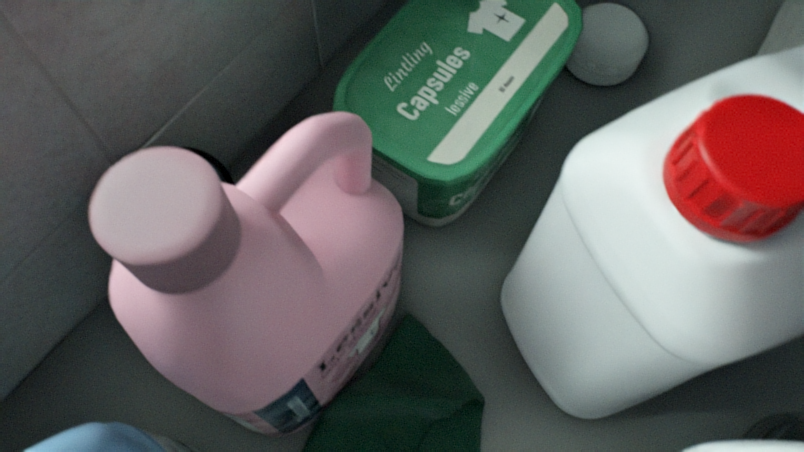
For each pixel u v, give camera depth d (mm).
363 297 349
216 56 448
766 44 578
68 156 382
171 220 211
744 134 225
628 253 268
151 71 401
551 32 456
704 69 591
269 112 554
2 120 329
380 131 421
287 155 275
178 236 208
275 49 506
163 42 396
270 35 489
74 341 481
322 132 284
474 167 409
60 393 465
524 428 459
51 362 474
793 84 296
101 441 266
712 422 462
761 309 249
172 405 463
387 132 420
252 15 456
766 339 262
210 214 212
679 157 238
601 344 330
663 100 297
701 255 240
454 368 466
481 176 466
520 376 474
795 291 250
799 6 594
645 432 458
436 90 435
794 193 216
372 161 459
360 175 345
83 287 469
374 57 446
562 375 403
